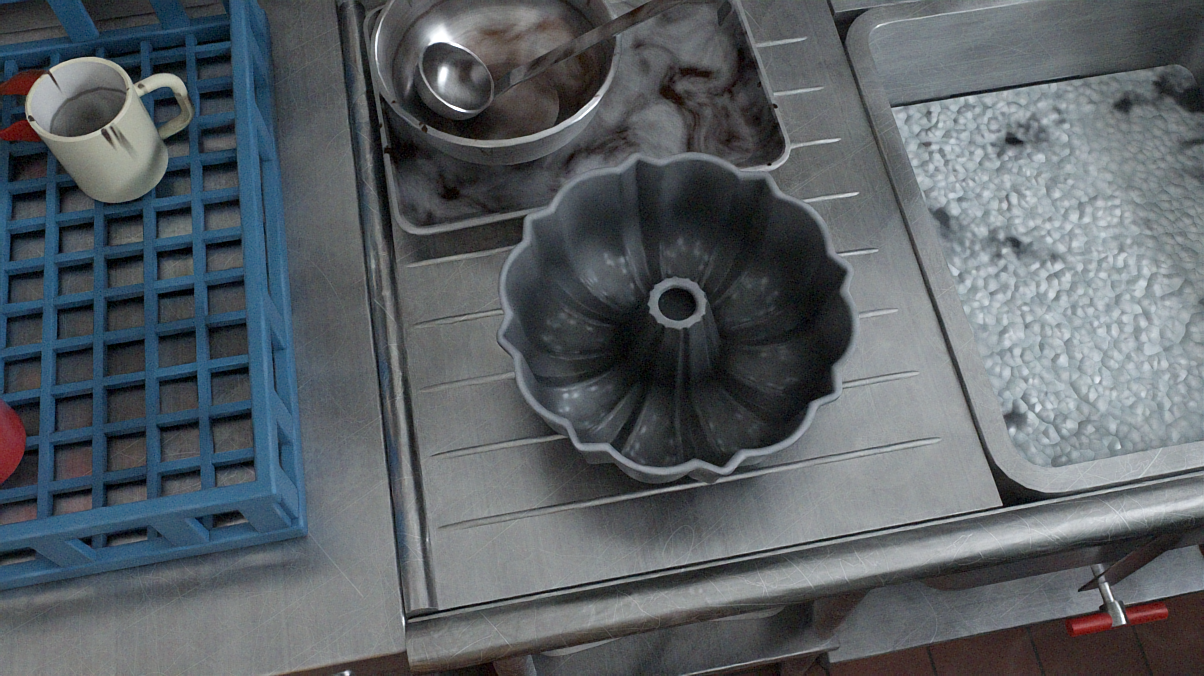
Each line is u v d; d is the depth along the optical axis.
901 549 0.859
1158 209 1.161
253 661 0.838
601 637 0.843
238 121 0.925
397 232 1.000
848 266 0.873
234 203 1.009
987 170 1.181
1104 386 1.076
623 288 0.967
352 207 1.008
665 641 1.455
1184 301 1.115
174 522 0.807
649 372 0.903
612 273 0.972
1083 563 1.160
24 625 0.849
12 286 0.973
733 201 0.930
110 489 0.895
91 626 0.849
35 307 0.949
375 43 0.967
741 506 0.893
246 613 0.853
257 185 0.906
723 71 1.070
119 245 0.975
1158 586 1.603
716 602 0.845
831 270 0.885
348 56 1.067
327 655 0.840
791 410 0.908
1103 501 0.879
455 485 0.899
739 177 0.907
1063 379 1.079
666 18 1.097
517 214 0.976
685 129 1.041
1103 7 1.135
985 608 1.589
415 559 0.858
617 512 0.890
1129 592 1.599
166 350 0.947
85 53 1.070
